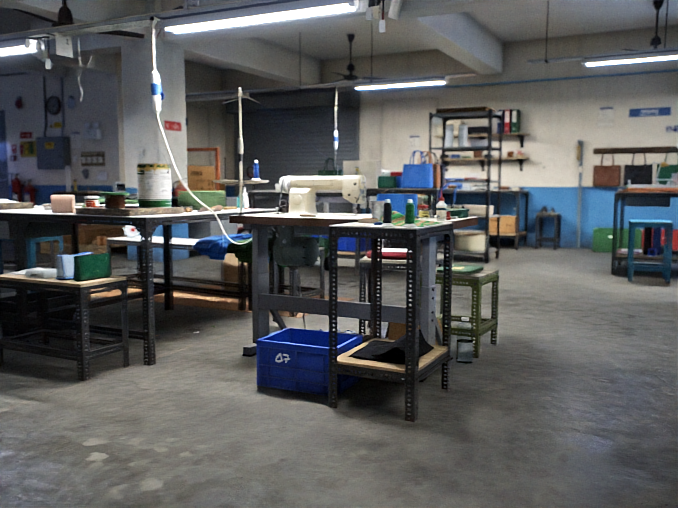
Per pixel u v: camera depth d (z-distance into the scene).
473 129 9.950
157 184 3.548
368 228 2.600
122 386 3.029
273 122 11.871
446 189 6.597
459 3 6.087
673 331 4.207
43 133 10.810
